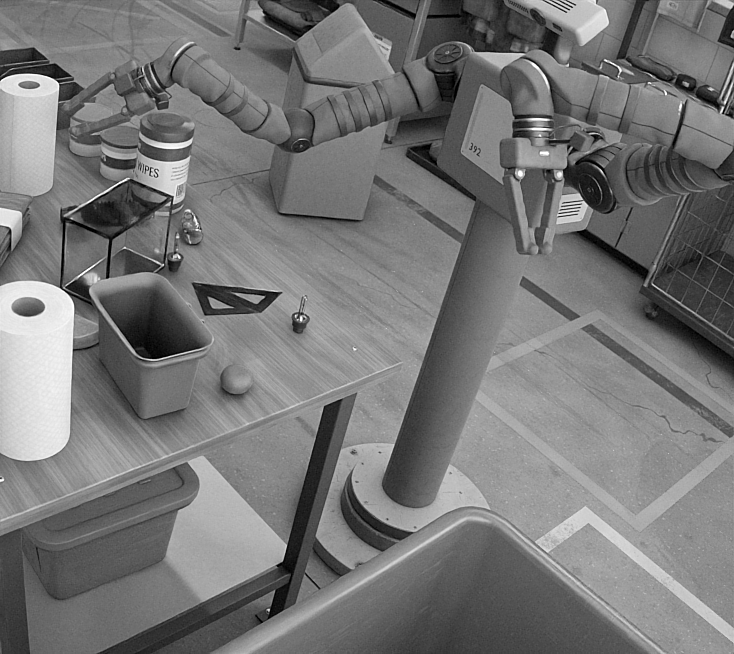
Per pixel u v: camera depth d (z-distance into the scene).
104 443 1.316
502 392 3.086
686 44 4.052
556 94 1.294
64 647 1.678
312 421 2.761
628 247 3.978
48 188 1.861
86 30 5.122
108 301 1.421
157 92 1.682
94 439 1.318
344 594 1.370
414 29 4.257
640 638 1.401
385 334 3.218
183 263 1.750
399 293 3.459
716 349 3.646
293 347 1.608
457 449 2.797
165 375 1.332
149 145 1.782
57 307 1.182
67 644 1.685
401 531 2.284
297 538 1.917
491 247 1.904
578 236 4.212
